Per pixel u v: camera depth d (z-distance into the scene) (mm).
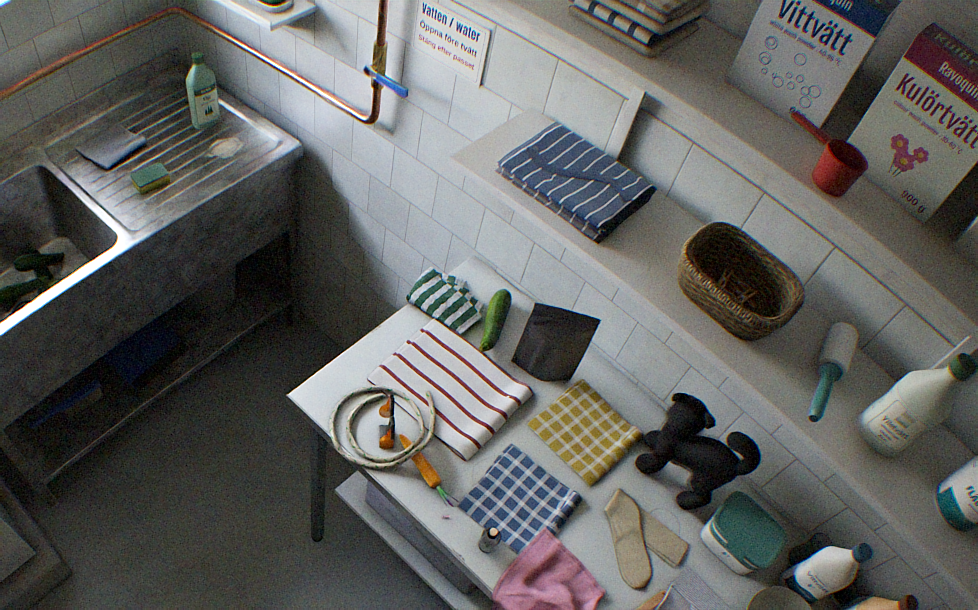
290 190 2125
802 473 1352
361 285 2324
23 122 1937
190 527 2434
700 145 1094
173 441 2575
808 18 690
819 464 1300
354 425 1567
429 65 1451
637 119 1155
